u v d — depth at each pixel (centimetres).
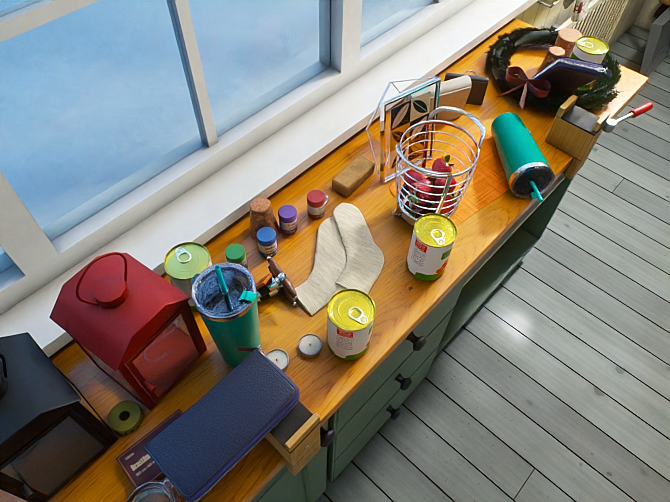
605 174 227.6
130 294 72.0
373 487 151.6
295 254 101.5
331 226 104.7
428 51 133.0
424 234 91.4
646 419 164.6
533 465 155.9
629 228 210.0
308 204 103.7
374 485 152.0
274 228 101.7
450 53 132.7
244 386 72.9
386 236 104.5
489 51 137.3
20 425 61.3
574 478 154.0
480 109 128.0
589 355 177.2
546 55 129.3
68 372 86.7
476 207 109.1
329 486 151.6
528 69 137.9
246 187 104.6
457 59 140.0
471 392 168.9
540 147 120.4
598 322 184.7
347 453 132.9
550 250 202.9
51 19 68.5
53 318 73.3
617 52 281.7
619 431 162.3
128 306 70.9
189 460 67.0
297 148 111.4
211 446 68.1
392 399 137.2
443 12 138.3
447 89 116.4
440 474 154.0
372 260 100.0
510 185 108.1
